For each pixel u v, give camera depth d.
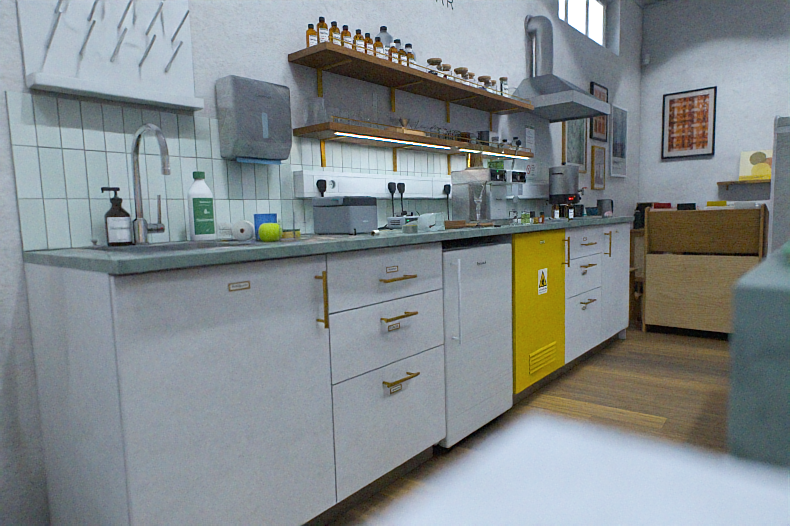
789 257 0.638
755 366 0.493
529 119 3.813
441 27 2.934
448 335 2.058
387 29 2.590
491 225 2.461
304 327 1.484
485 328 2.278
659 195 5.857
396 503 1.789
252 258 1.306
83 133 1.563
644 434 2.272
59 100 1.512
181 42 1.653
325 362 1.552
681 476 0.187
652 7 5.725
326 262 1.541
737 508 0.167
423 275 1.907
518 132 3.692
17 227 1.457
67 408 1.347
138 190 1.593
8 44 1.426
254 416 1.367
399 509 1.752
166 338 1.177
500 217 2.887
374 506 1.775
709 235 3.783
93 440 1.246
